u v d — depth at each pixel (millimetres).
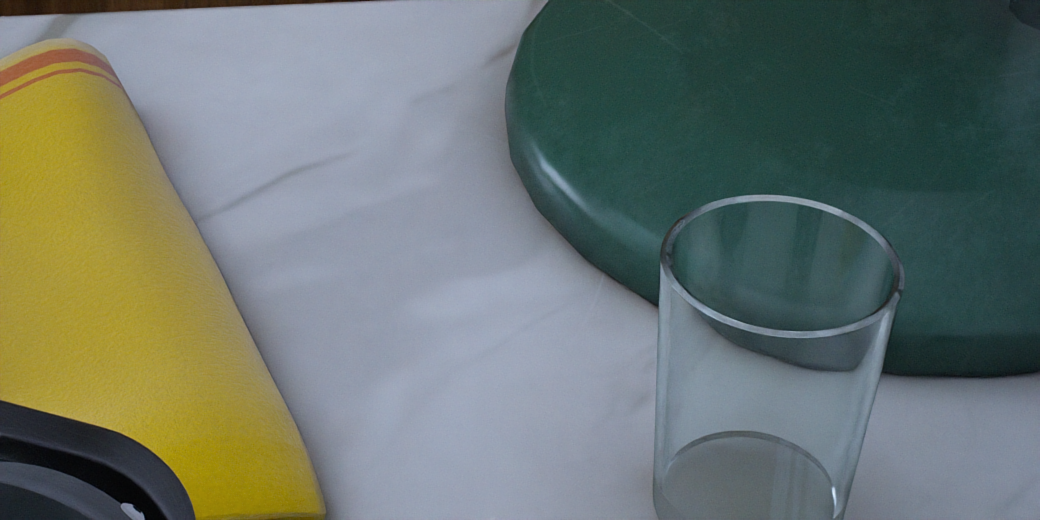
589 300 649
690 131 667
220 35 726
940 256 639
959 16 712
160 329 603
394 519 586
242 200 670
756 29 701
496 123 703
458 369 626
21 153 654
